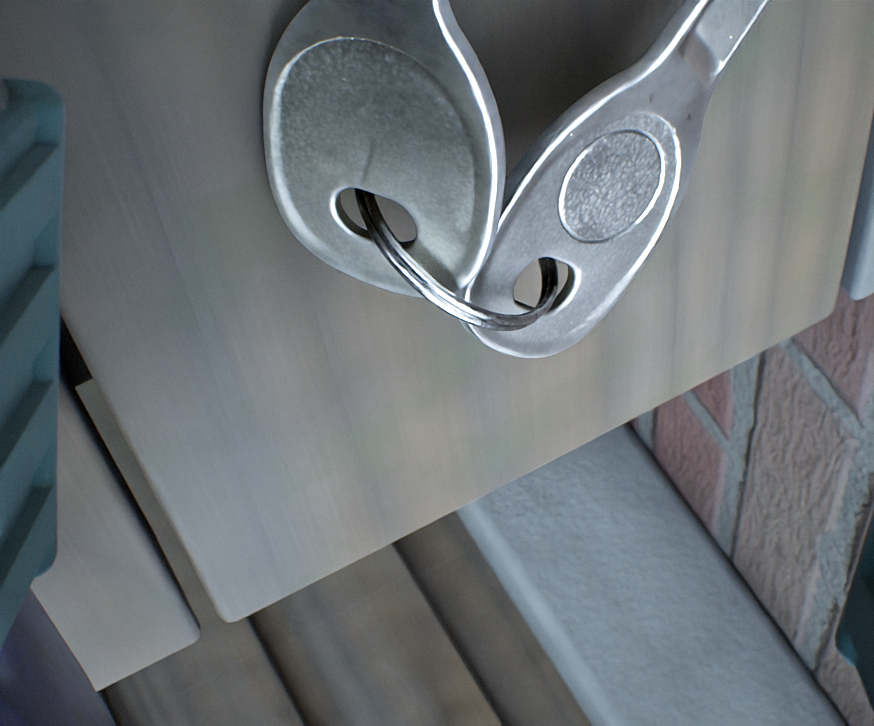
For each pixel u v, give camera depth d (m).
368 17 0.131
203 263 0.159
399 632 0.800
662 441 0.785
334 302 0.175
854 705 0.700
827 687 0.723
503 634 0.799
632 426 0.821
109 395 0.168
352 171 0.144
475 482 0.224
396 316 0.183
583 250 0.158
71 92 0.133
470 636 0.802
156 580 0.201
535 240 0.152
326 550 0.218
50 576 0.188
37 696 0.085
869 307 0.509
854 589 0.073
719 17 0.150
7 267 0.057
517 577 0.776
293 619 0.815
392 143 0.139
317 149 0.144
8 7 0.123
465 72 0.130
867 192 0.221
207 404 0.178
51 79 0.131
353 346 0.183
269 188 0.155
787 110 0.191
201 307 0.164
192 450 0.183
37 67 0.129
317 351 0.180
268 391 0.182
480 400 0.207
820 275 0.229
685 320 0.218
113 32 0.130
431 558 0.829
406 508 0.220
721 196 0.198
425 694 0.780
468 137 0.135
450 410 0.205
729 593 0.758
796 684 0.728
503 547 0.785
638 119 0.151
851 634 0.072
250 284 0.165
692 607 0.756
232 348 0.172
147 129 0.141
